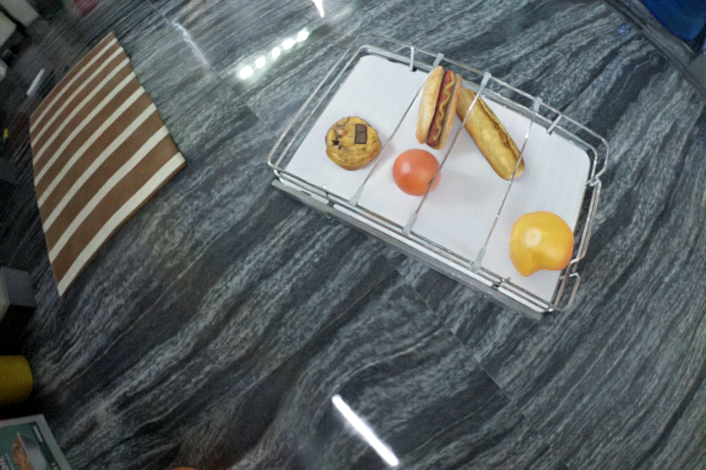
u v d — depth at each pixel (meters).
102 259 0.594
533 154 0.521
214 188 0.603
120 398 0.519
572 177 0.505
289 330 0.529
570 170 0.509
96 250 0.595
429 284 0.527
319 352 0.517
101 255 0.597
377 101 0.569
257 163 0.606
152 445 0.493
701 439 0.370
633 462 0.398
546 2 0.674
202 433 0.495
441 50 0.640
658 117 0.564
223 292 0.553
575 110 0.582
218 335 0.536
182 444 0.491
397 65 0.588
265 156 0.608
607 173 0.543
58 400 0.525
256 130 0.625
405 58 0.583
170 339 0.541
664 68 0.601
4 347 0.536
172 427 0.500
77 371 0.539
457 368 0.492
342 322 0.525
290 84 0.647
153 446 0.492
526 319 0.498
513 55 0.626
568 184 0.503
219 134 0.633
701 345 0.430
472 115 0.497
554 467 0.426
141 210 0.610
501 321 0.502
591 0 0.678
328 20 0.691
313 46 0.671
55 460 0.453
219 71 0.682
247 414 0.500
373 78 0.584
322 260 0.551
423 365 0.498
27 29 1.107
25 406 0.525
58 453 0.479
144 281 0.572
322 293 0.539
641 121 0.564
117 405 0.516
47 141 0.717
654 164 0.537
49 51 0.902
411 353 0.504
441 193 0.518
